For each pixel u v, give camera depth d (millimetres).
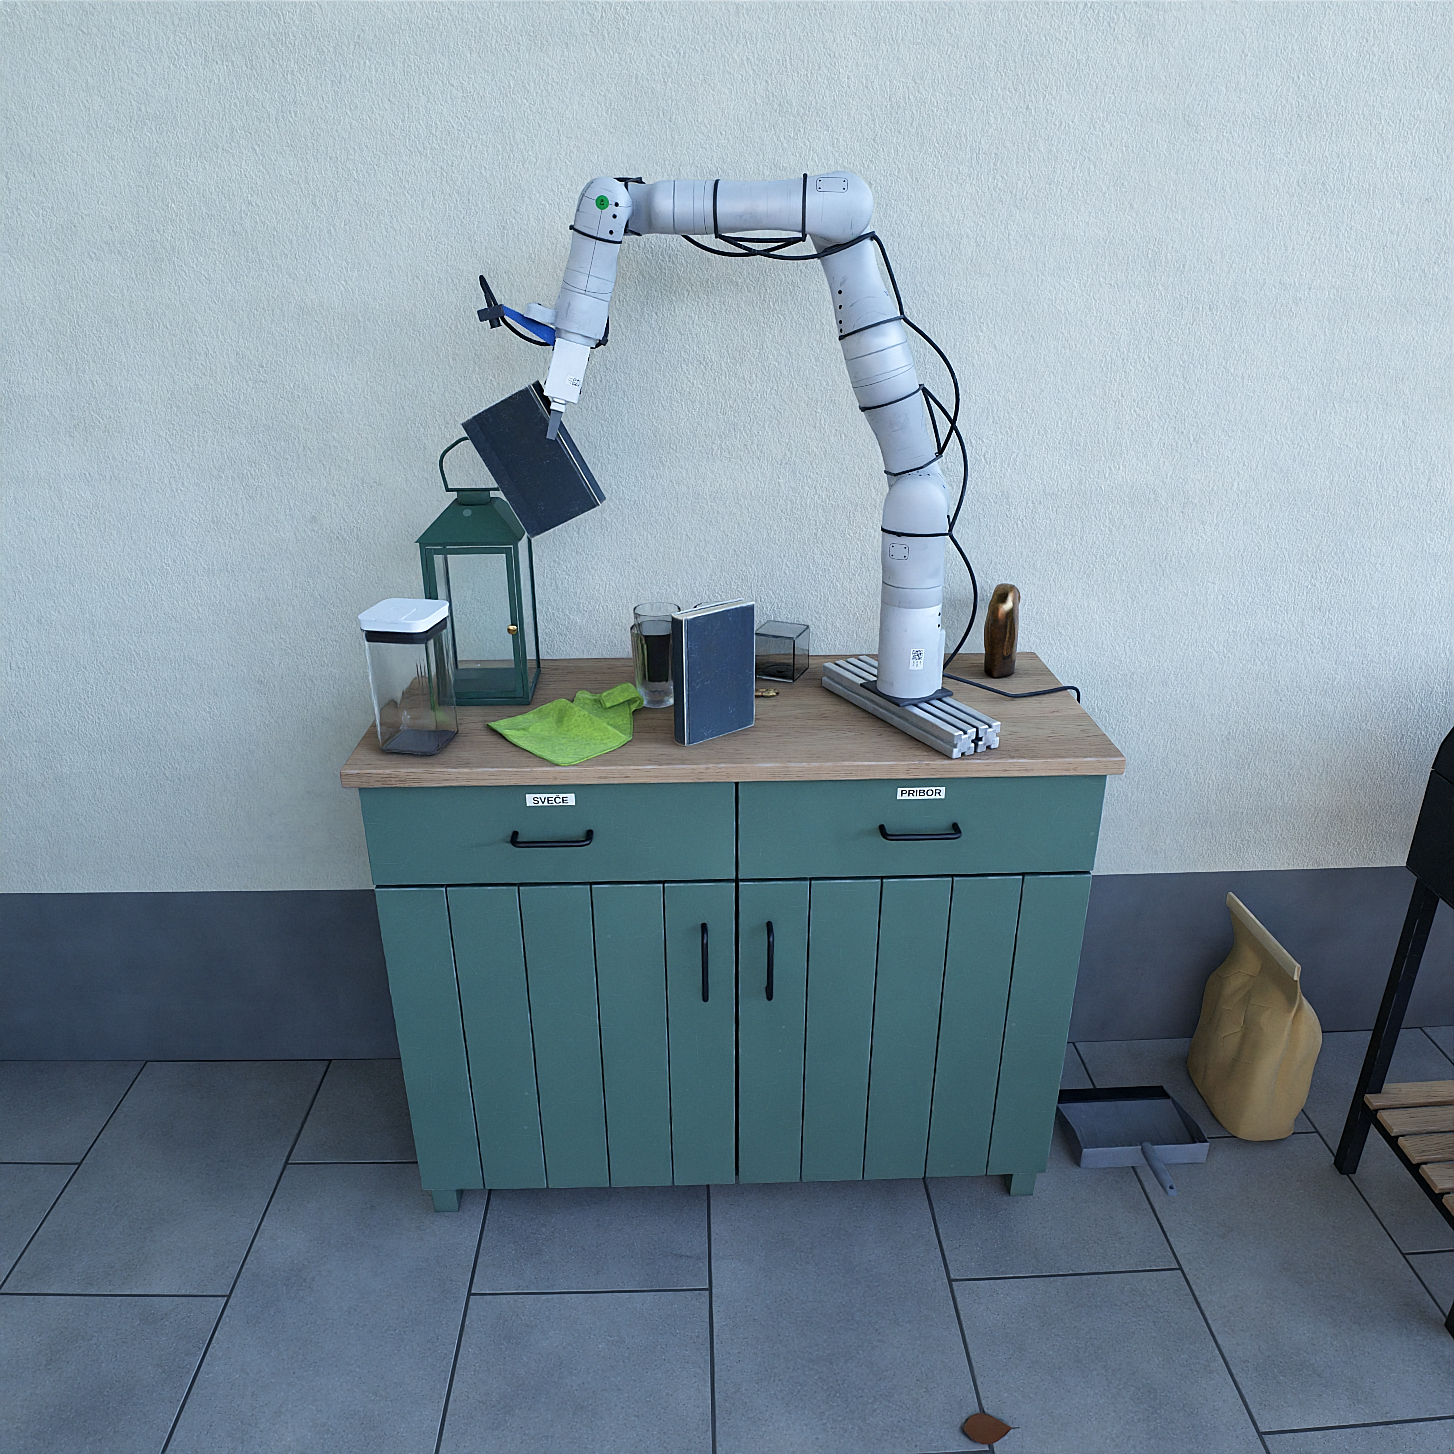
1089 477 1907
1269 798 2168
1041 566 1967
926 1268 1846
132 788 2077
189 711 2020
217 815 2105
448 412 1829
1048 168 1712
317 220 1706
